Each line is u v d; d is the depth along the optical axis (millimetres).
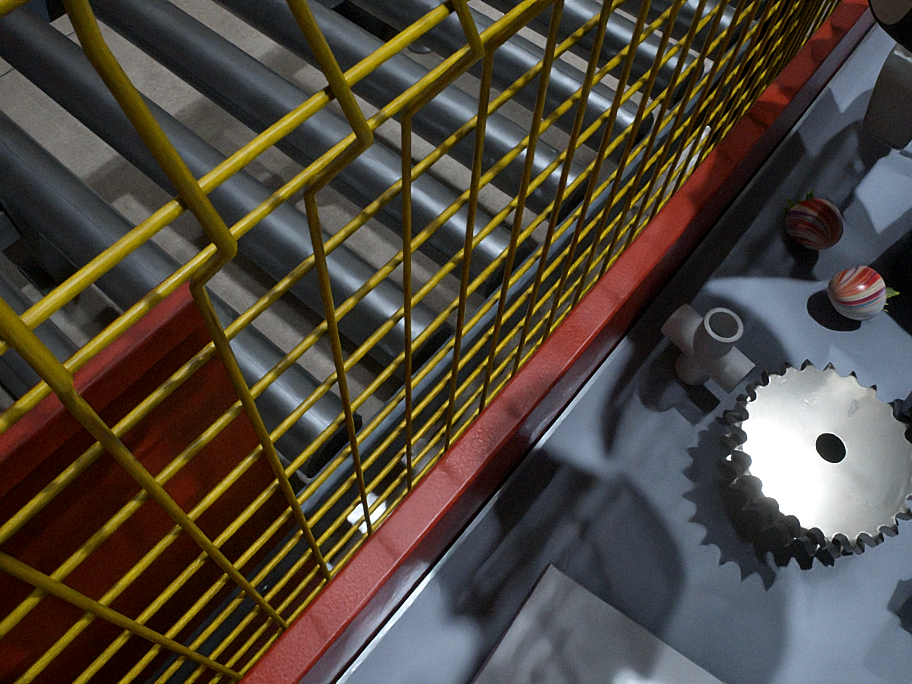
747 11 628
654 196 779
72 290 163
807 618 459
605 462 504
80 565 409
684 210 501
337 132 895
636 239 486
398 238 1739
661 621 454
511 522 480
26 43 951
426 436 1501
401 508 389
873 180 651
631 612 456
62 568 274
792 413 477
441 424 1516
